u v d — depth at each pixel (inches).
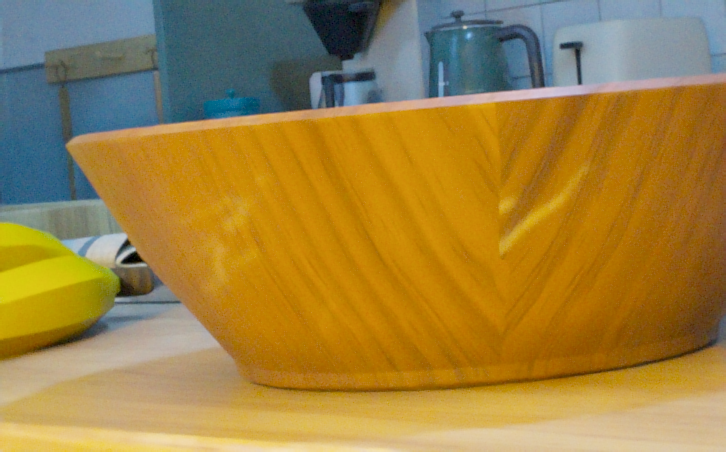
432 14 140.53
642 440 15.02
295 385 19.82
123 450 18.11
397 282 18.16
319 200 17.79
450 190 17.45
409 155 17.30
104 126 170.08
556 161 17.40
